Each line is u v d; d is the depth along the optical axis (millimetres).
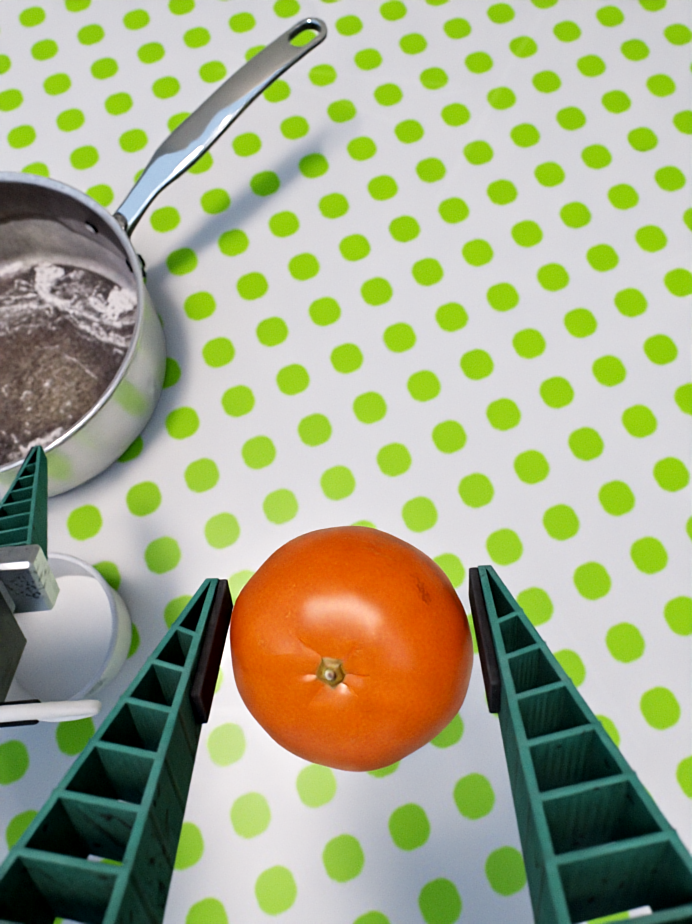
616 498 436
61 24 573
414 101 539
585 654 407
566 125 529
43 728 401
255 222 507
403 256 496
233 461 450
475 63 550
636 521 431
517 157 520
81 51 563
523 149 523
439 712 139
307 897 371
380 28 564
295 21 568
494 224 502
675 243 494
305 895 372
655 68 544
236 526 436
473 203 508
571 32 558
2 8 580
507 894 370
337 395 463
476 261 493
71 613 416
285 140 530
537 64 548
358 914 368
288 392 464
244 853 379
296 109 540
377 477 444
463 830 380
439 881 372
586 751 117
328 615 137
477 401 459
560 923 89
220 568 428
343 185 516
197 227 507
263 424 457
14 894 103
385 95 542
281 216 509
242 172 522
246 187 517
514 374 465
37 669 406
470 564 425
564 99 537
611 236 497
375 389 463
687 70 543
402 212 507
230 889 373
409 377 466
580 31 558
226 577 426
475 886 371
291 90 546
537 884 102
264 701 141
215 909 370
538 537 430
